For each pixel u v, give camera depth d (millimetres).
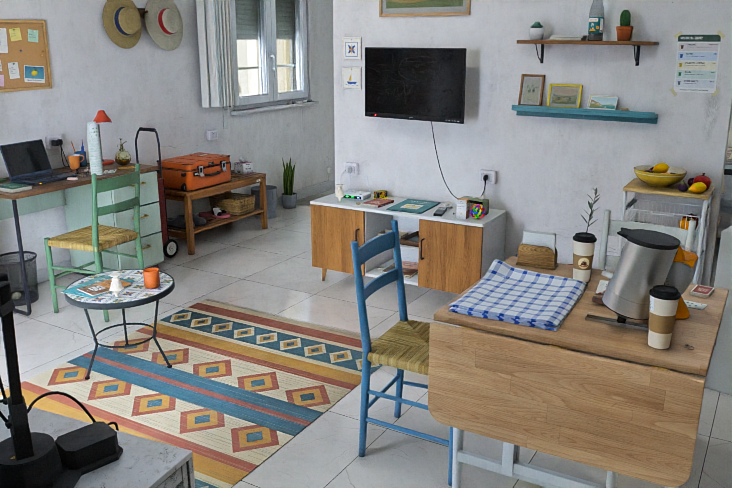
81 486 1443
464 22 4257
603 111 3871
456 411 2245
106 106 5068
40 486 1407
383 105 4544
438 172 4583
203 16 5588
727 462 2729
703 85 3680
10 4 4323
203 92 5763
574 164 4127
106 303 3224
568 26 3958
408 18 4434
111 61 5049
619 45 3845
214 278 4876
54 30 4617
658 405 1910
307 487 2595
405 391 3312
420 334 2821
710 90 3669
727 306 3189
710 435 2921
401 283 2907
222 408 3147
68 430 1653
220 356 3666
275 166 6880
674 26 3684
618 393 1960
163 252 5287
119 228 4374
